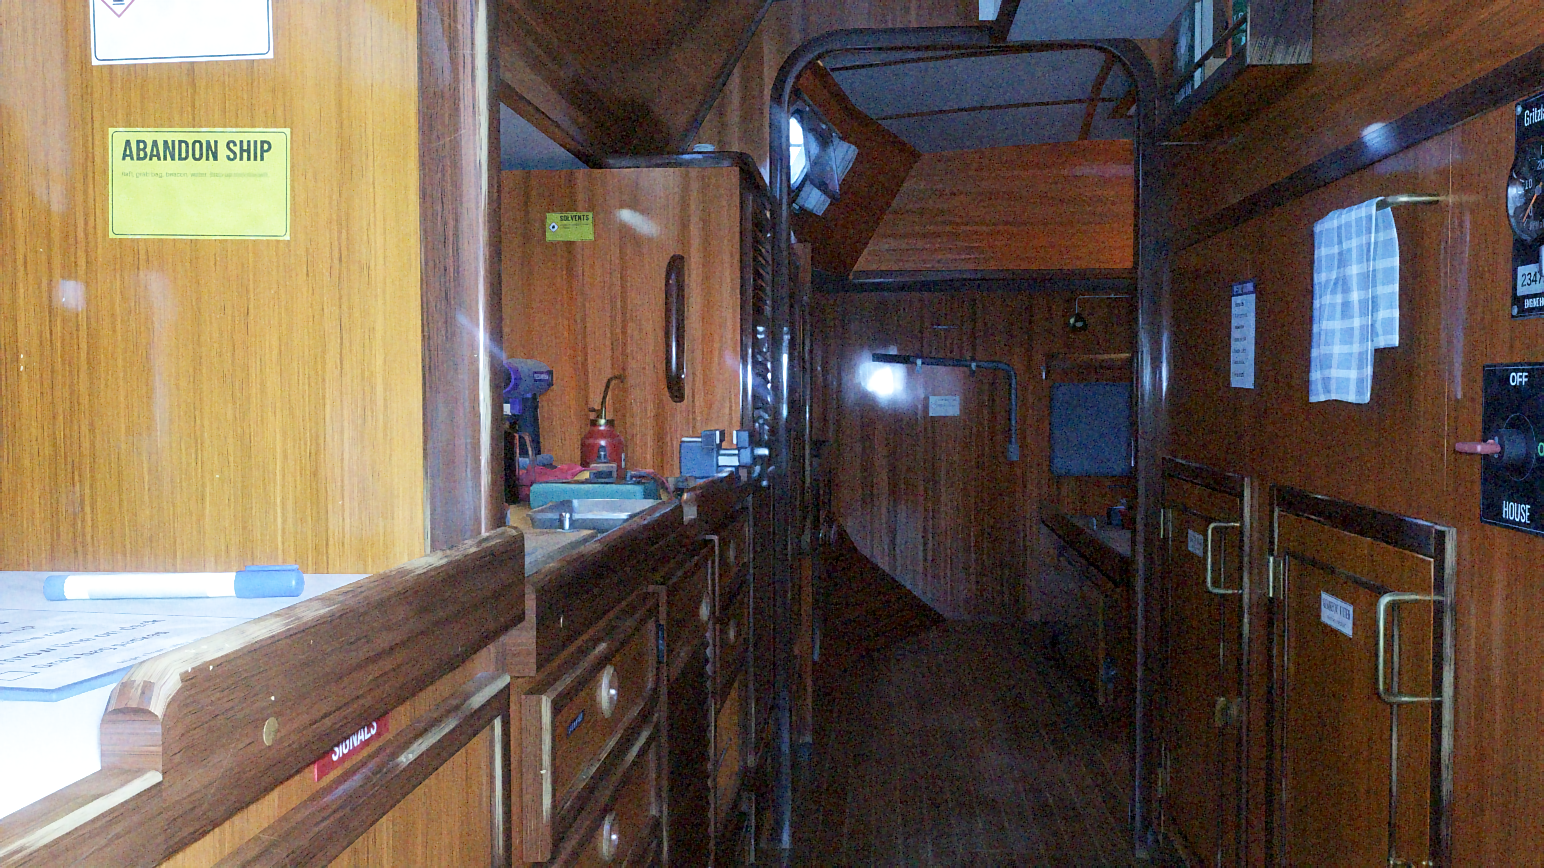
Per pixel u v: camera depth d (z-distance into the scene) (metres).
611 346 2.209
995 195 4.553
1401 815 1.388
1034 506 5.400
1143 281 2.661
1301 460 1.748
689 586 1.528
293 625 0.484
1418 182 1.368
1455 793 1.280
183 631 0.594
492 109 0.793
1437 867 1.294
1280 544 1.808
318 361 0.802
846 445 5.450
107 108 0.806
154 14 0.800
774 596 2.681
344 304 0.799
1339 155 1.590
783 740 2.757
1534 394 1.117
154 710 0.393
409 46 0.789
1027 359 5.378
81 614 0.639
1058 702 4.029
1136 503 2.683
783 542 2.740
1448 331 1.296
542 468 1.672
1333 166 1.611
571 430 2.220
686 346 2.199
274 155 0.798
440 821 0.663
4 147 0.812
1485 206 1.217
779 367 2.726
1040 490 5.396
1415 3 1.376
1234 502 2.043
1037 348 5.373
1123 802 3.064
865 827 2.895
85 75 0.806
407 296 0.796
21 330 0.816
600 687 1.042
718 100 2.721
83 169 0.808
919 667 4.534
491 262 0.791
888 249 4.589
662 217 2.194
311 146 0.797
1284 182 1.806
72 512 0.818
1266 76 1.787
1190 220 2.374
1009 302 5.375
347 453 0.803
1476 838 1.235
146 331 0.809
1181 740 2.402
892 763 3.384
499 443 0.808
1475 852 1.237
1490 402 1.198
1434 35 1.329
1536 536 1.122
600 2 1.835
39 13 0.806
